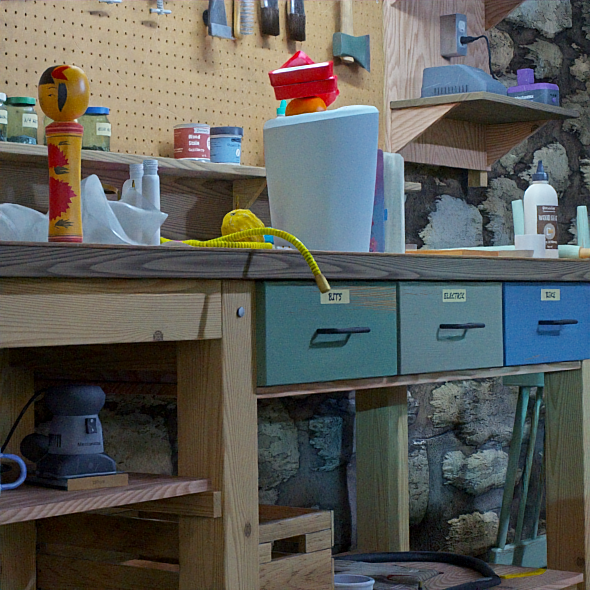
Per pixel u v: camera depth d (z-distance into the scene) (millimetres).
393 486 3584
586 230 3872
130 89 3024
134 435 3099
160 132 3092
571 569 3283
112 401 3074
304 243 2609
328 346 2495
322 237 2599
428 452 4031
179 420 2364
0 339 1958
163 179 3102
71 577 2671
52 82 2067
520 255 3064
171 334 2219
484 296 2899
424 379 2772
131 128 3025
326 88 2616
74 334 2063
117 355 2478
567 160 4663
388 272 2598
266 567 2491
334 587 2689
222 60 3252
